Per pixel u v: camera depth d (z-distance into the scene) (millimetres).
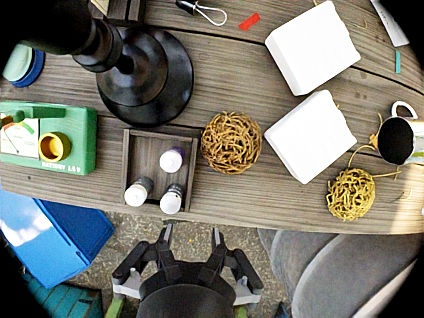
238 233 1218
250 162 282
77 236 894
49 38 74
